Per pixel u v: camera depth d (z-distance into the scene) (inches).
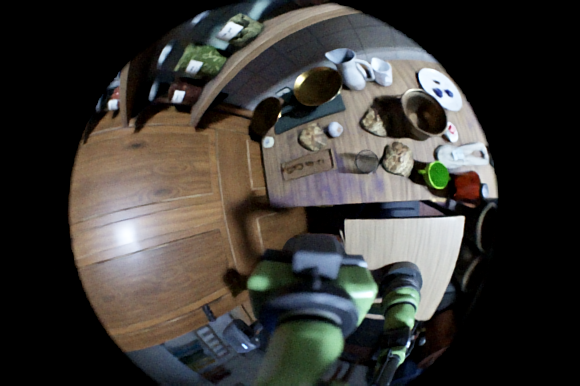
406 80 7.75
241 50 6.34
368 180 16.43
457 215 8.05
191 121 14.57
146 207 13.88
